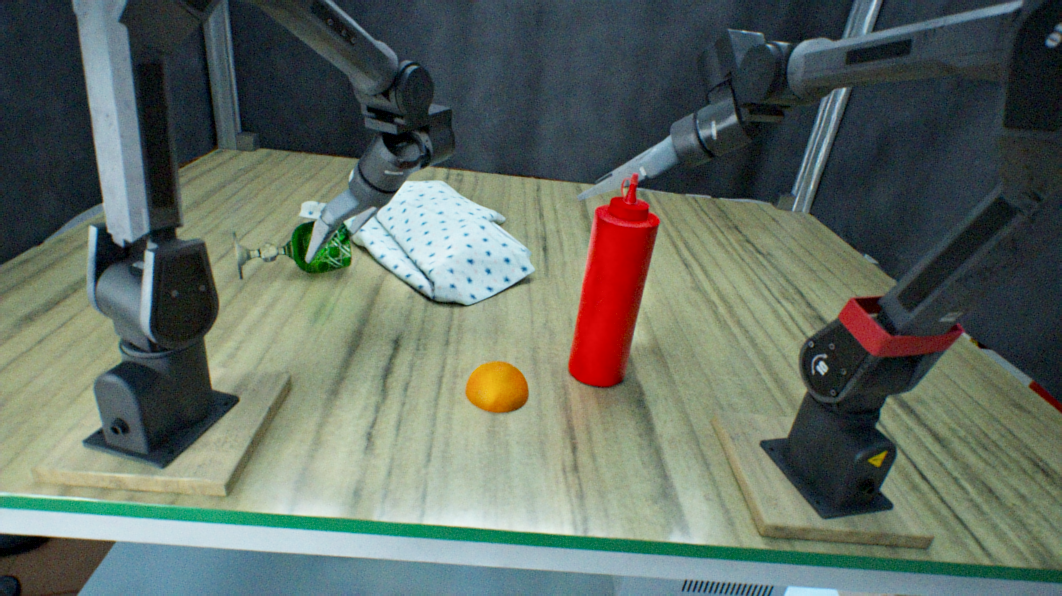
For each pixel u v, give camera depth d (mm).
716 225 1287
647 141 1423
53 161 889
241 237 959
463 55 1329
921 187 1079
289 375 632
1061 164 361
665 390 716
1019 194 390
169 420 519
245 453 530
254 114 1370
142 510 491
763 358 810
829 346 519
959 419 733
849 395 511
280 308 780
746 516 551
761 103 615
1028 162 378
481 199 1260
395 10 1283
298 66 1331
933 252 450
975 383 816
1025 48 367
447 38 1308
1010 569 537
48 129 874
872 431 528
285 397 625
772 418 661
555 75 1356
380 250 932
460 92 1366
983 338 924
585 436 625
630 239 618
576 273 984
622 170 749
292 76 1339
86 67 418
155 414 501
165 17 410
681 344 818
